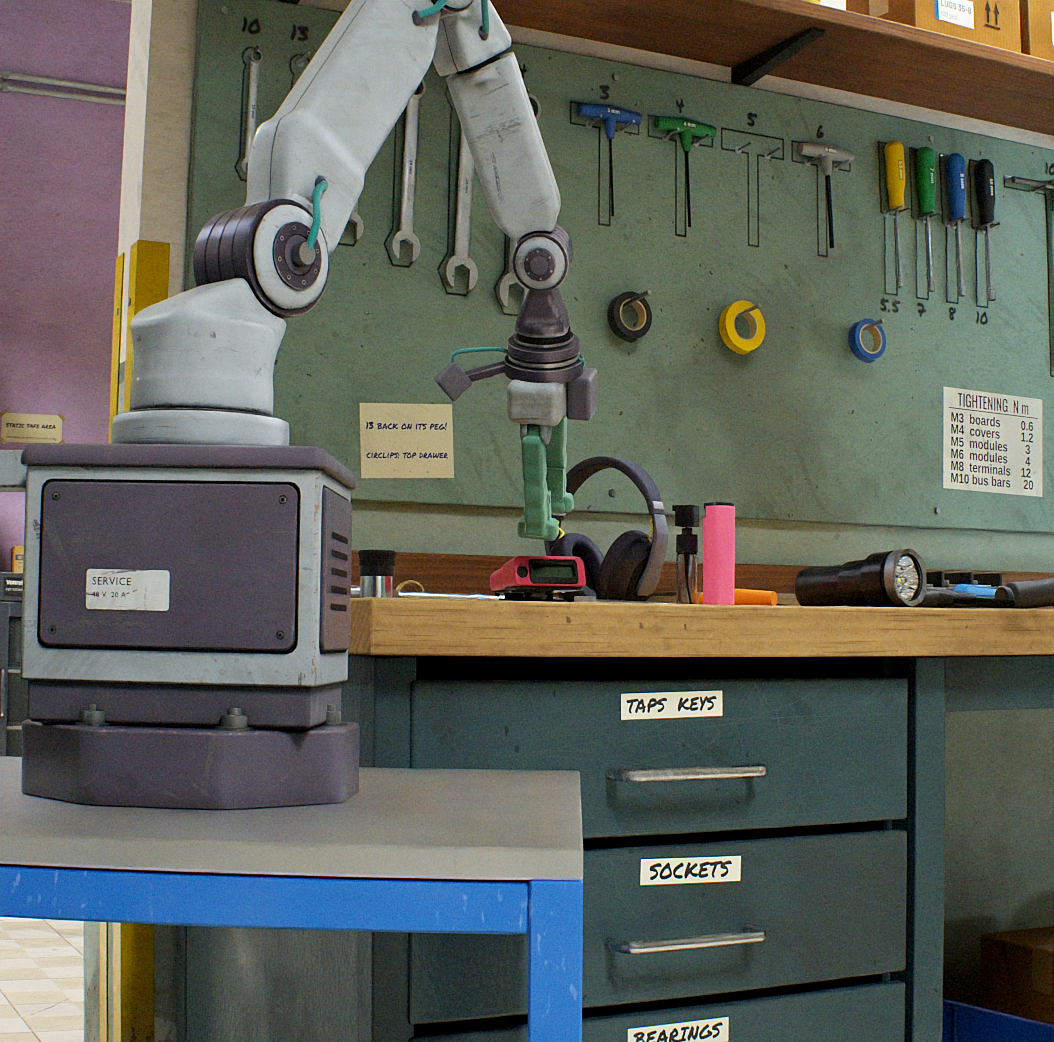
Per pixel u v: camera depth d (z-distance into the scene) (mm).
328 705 1160
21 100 6907
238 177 2149
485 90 1417
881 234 2633
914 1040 1707
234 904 892
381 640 1429
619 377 2390
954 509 2657
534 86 2364
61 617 1079
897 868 1708
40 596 1083
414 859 894
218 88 2145
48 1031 3774
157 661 1080
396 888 894
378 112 1302
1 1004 4022
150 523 1086
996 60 2488
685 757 1600
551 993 888
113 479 1091
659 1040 1562
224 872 893
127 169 2189
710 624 1583
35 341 6863
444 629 1457
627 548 2077
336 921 892
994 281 2737
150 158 2116
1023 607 1965
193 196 2119
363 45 1293
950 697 1769
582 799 1546
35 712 1080
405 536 2240
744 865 1622
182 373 1137
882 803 1705
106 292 7022
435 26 1356
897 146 2627
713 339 2469
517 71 1426
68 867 900
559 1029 887
